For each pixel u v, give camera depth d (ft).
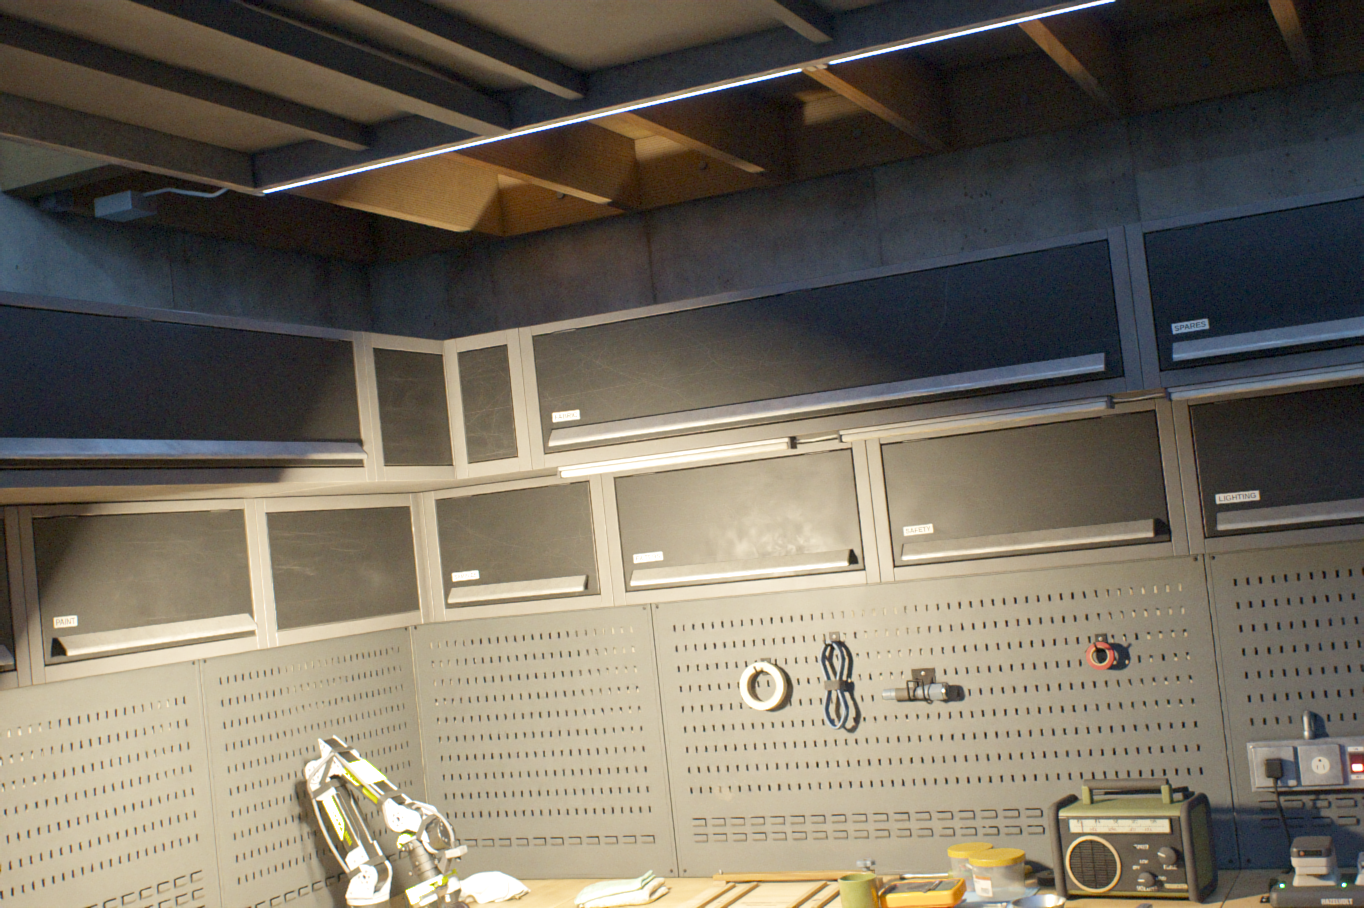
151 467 9.640
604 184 13.356
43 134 8.661
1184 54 12.104
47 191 11.511
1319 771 11.399
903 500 12.176
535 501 13.463
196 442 9.936
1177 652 11.969
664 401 11.807
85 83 8.453
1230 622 11.818
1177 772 12.215
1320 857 10.526
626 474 13.118
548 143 12.579
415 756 14.559
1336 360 9.943
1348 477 10.905
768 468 12.621
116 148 9.140
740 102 12.582
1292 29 10.393
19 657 9.921
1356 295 9.901
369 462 11.549
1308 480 11.009
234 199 13.342
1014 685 12.463
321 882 13.171
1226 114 12.104
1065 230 12.590
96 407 9.280
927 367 11.006
